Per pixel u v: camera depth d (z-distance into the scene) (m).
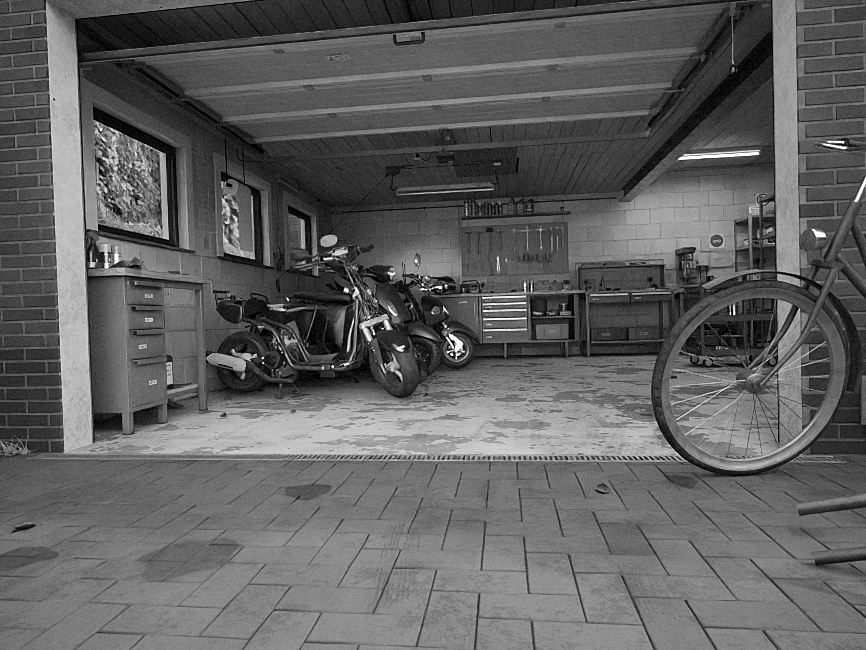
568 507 1.731
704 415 3.155
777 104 2.399
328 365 4.140
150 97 4.132
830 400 1.970
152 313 3.282
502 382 4.946
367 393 4.476
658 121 4.658
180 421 3.441
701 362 6.262
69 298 2.740
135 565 1.405
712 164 7.515
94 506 1.874
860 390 2.219
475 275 8.213
